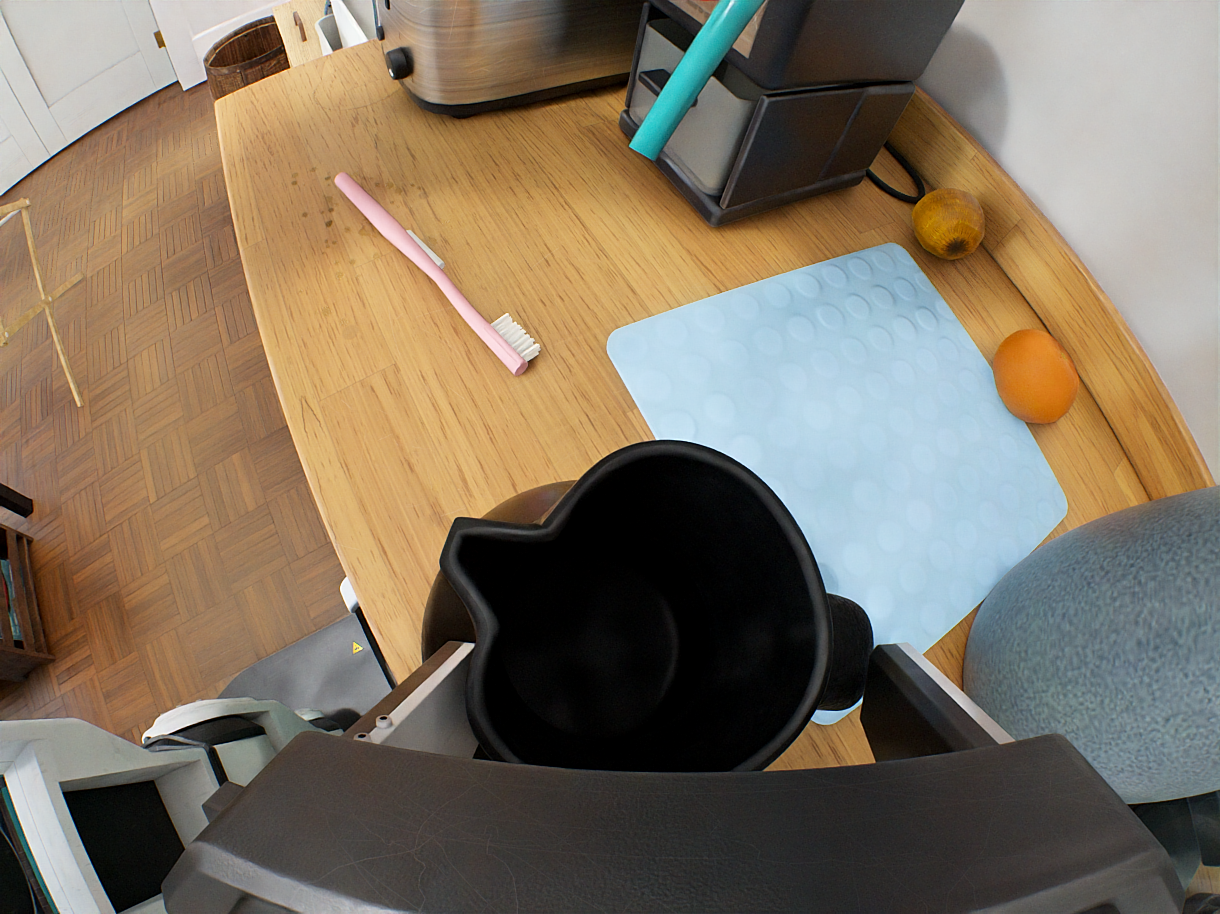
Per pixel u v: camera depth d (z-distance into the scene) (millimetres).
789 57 218
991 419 318
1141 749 132
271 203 304
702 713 128
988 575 278
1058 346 293
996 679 212
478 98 333
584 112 368
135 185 1365
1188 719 114
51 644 870
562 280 308
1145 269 288
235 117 333
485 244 310
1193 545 132
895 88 277
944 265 368
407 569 242
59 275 1205
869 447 294
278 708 512
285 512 1099
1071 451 327
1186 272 256
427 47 289
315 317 279
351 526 244
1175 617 128
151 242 1291
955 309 352
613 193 339
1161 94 207
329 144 329
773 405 294
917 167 404
